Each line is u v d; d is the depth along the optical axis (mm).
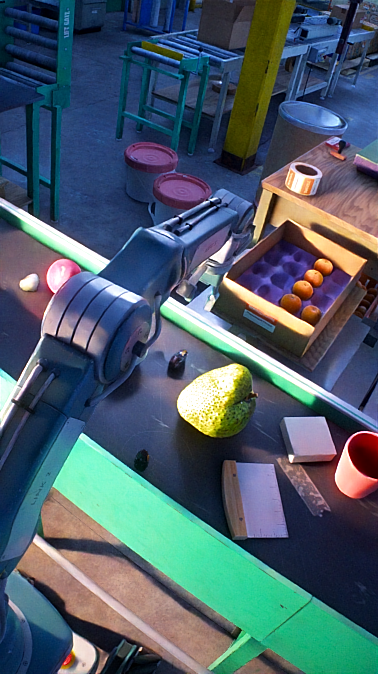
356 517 912
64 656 663
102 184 3182
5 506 473
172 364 1092
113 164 3397
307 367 1312
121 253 576
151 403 1030
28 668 619
